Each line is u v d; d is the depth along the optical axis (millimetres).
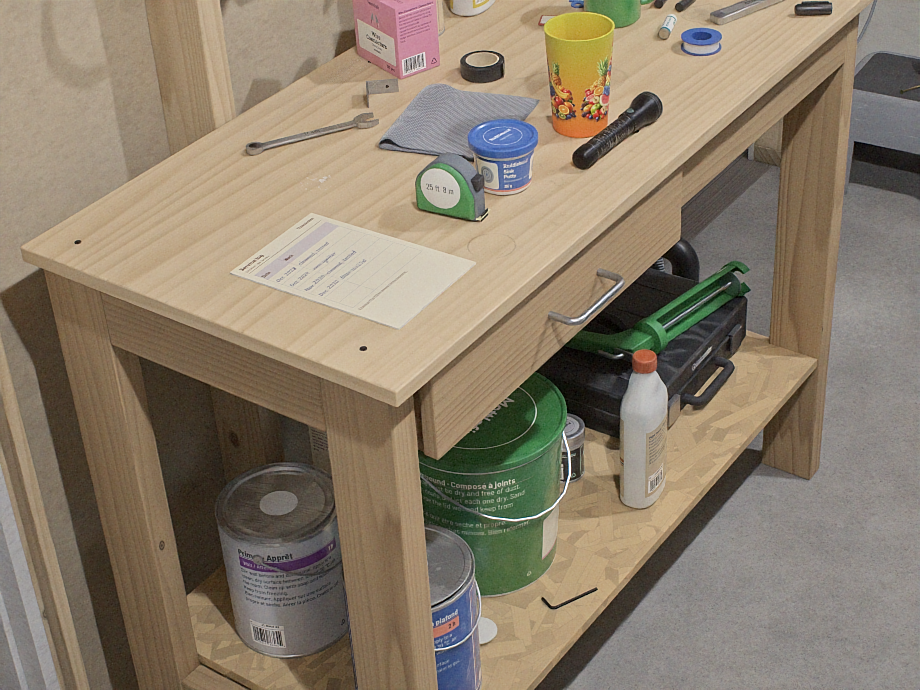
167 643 2104
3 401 1866
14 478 1916
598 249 1836
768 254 3333
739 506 2705
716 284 2625
